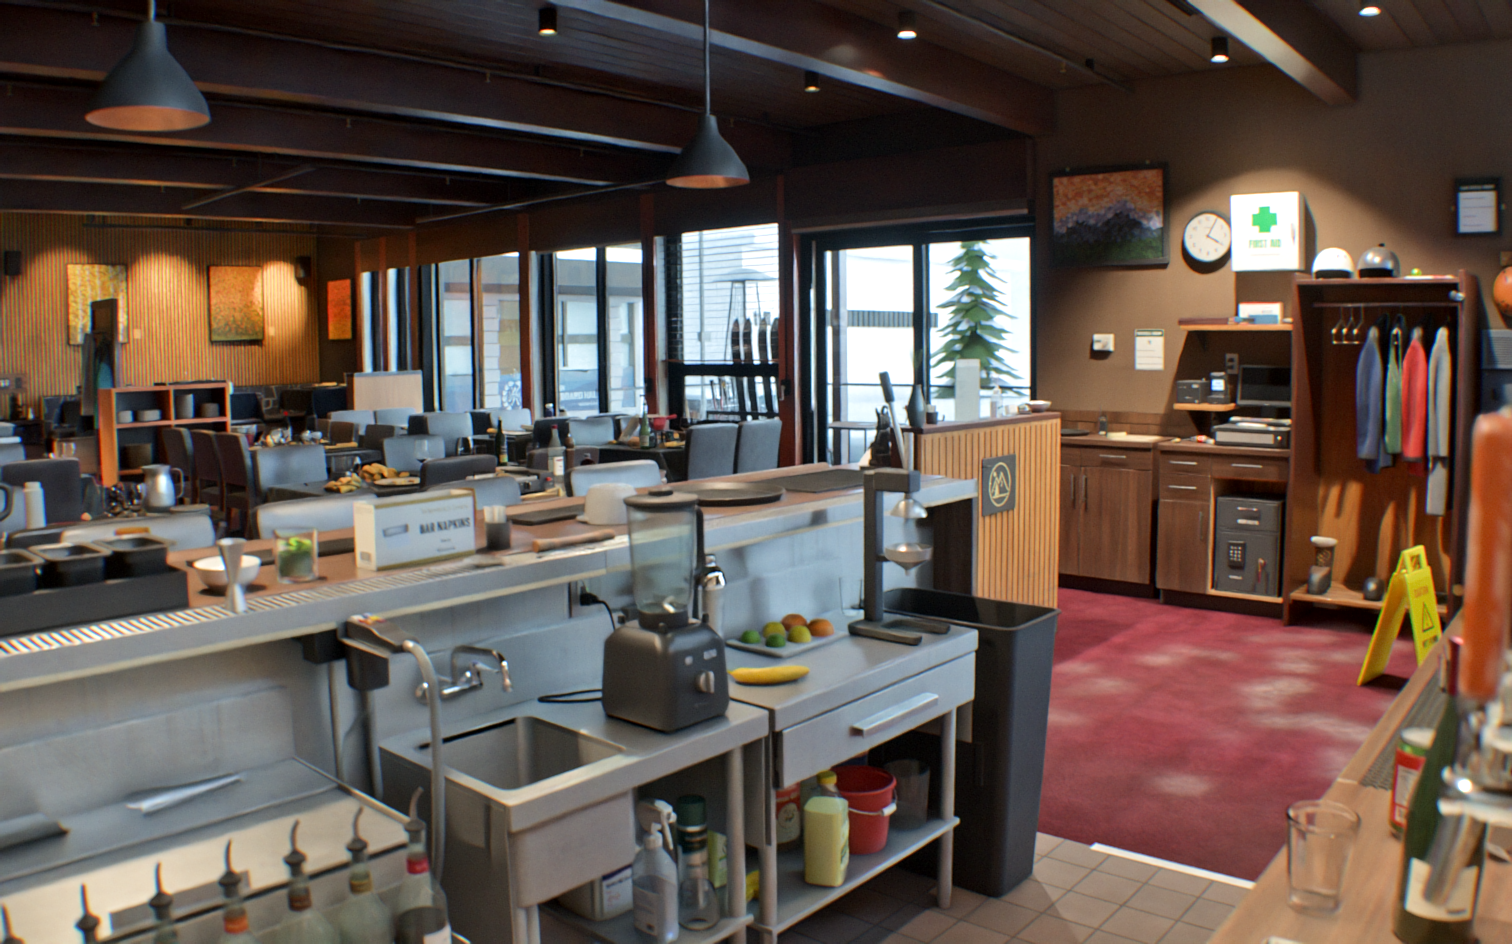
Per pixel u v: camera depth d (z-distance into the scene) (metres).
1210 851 3.170
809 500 3.008
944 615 3.302
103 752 1.672
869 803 2.677
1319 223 5.975
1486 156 5.345
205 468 8.281
